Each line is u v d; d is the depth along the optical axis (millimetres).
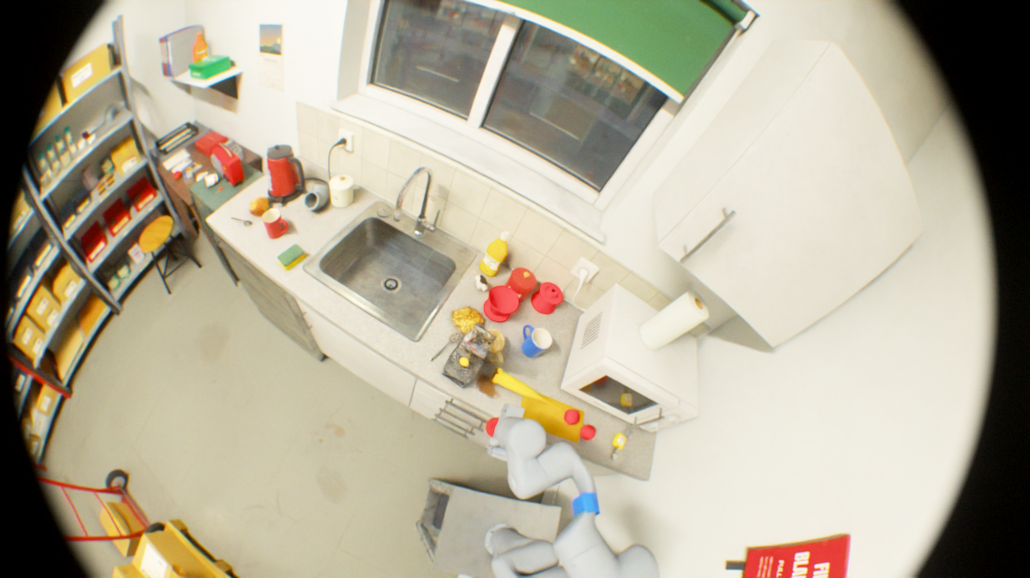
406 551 1144
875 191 226
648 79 586
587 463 1086
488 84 824
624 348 852
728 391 813
